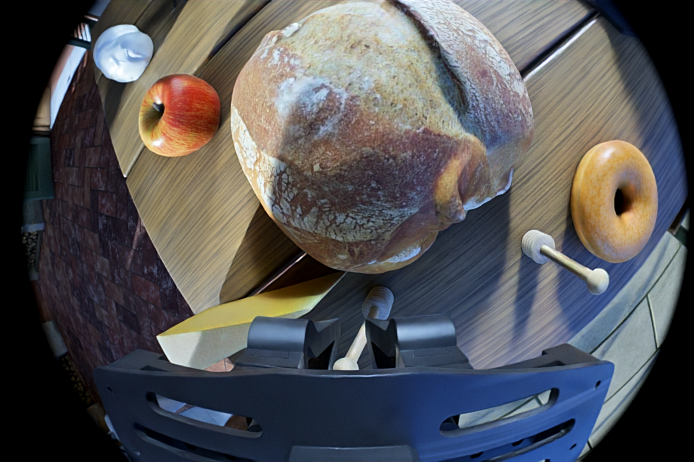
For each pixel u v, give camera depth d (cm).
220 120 25.7
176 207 27.7
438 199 14.4
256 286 26.2
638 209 15.0
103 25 31.5
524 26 18.9
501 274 21.3
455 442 5.0
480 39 13.4
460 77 12.8
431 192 14.3
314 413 5.0
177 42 26.6
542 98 19.4
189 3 26.0
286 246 25.0
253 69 15.7
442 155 13.7
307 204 15.4
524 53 19.3
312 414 5.0
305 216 15.9
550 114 19.3
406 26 12.9
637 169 14.3
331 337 13.6
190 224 27.4
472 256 21.8
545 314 20.6
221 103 25.5
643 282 76.6
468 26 13.4
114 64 23.7
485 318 21.8
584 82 18.1
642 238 14.5
